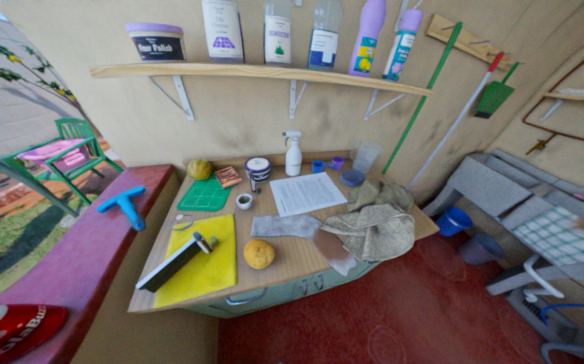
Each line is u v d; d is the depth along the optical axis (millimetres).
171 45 291
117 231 356
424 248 1400
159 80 425
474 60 652
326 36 368
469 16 506
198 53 412
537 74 832
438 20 484
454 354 787
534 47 677
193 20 359
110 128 461
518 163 1105
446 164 1305
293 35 445
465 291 1093
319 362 766
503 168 1168
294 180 673
